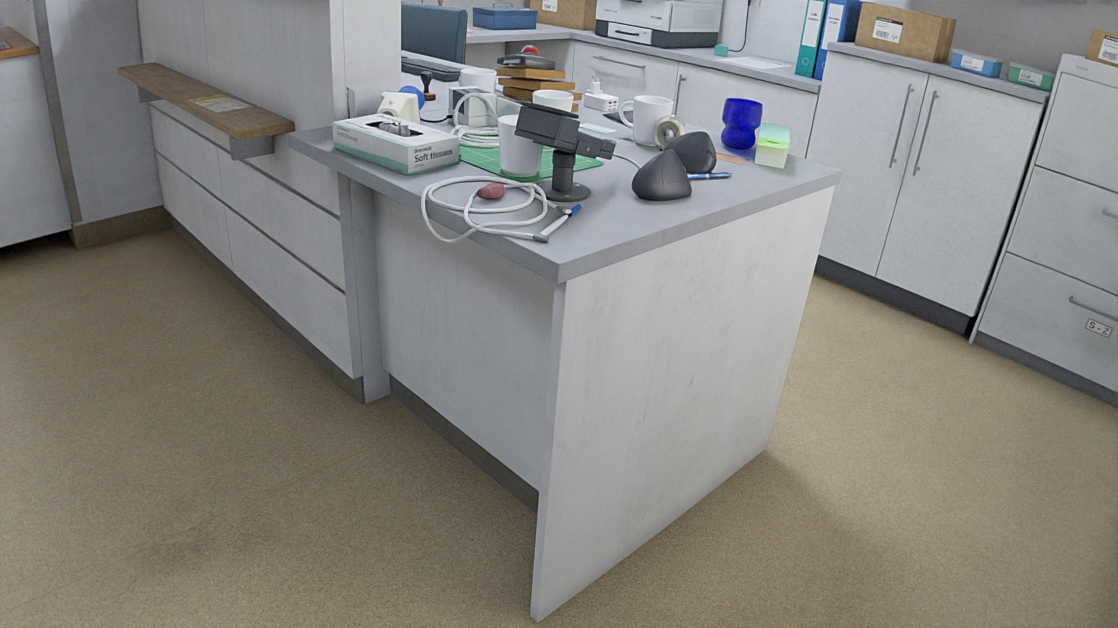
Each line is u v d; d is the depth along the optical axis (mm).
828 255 2687
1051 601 1361
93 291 2255
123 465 1540
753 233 1259
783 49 3009
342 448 1674
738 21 3120
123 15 2308
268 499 1501
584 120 1621
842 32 2483
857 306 2573
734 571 1425
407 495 1554
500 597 1330
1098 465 1794
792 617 1325
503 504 1555
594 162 1308
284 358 1993
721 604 1348
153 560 1313
